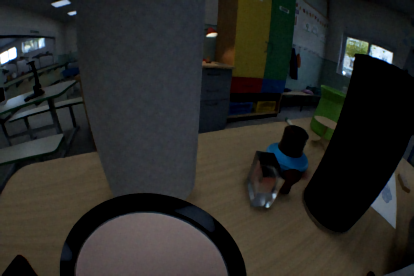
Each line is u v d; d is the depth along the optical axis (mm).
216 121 1704
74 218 157
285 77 2020
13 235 106
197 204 195
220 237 56
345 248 120
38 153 744
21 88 2732
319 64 2820
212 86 1477
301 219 170
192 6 95
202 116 1608
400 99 57
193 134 163
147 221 56
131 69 98
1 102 842
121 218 55
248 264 130
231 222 174
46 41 5055
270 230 162
